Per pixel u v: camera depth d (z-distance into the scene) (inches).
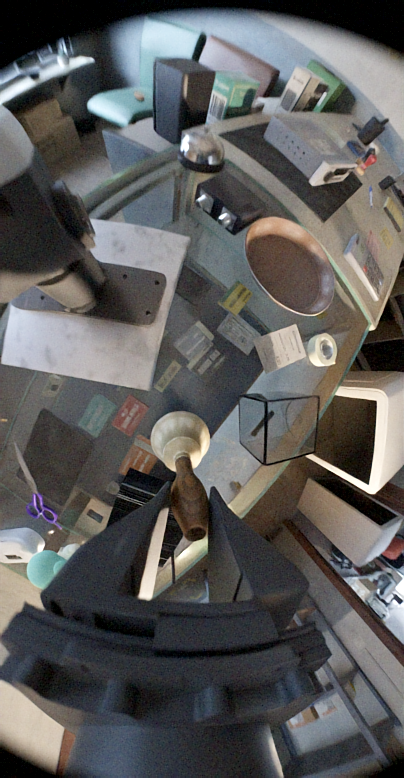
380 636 15.78
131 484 7.31
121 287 6.15
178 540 8.12
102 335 6.66
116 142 6.02
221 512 3.04
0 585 6.64
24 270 2.14
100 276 5.28
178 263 6.88
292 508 64.64
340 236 9.51
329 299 8.91
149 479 8.51
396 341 41.03
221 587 2.05
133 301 6.42
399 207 11.41
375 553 32.91
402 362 43.68
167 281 6.94
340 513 43.86
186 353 14.51
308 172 7.10
